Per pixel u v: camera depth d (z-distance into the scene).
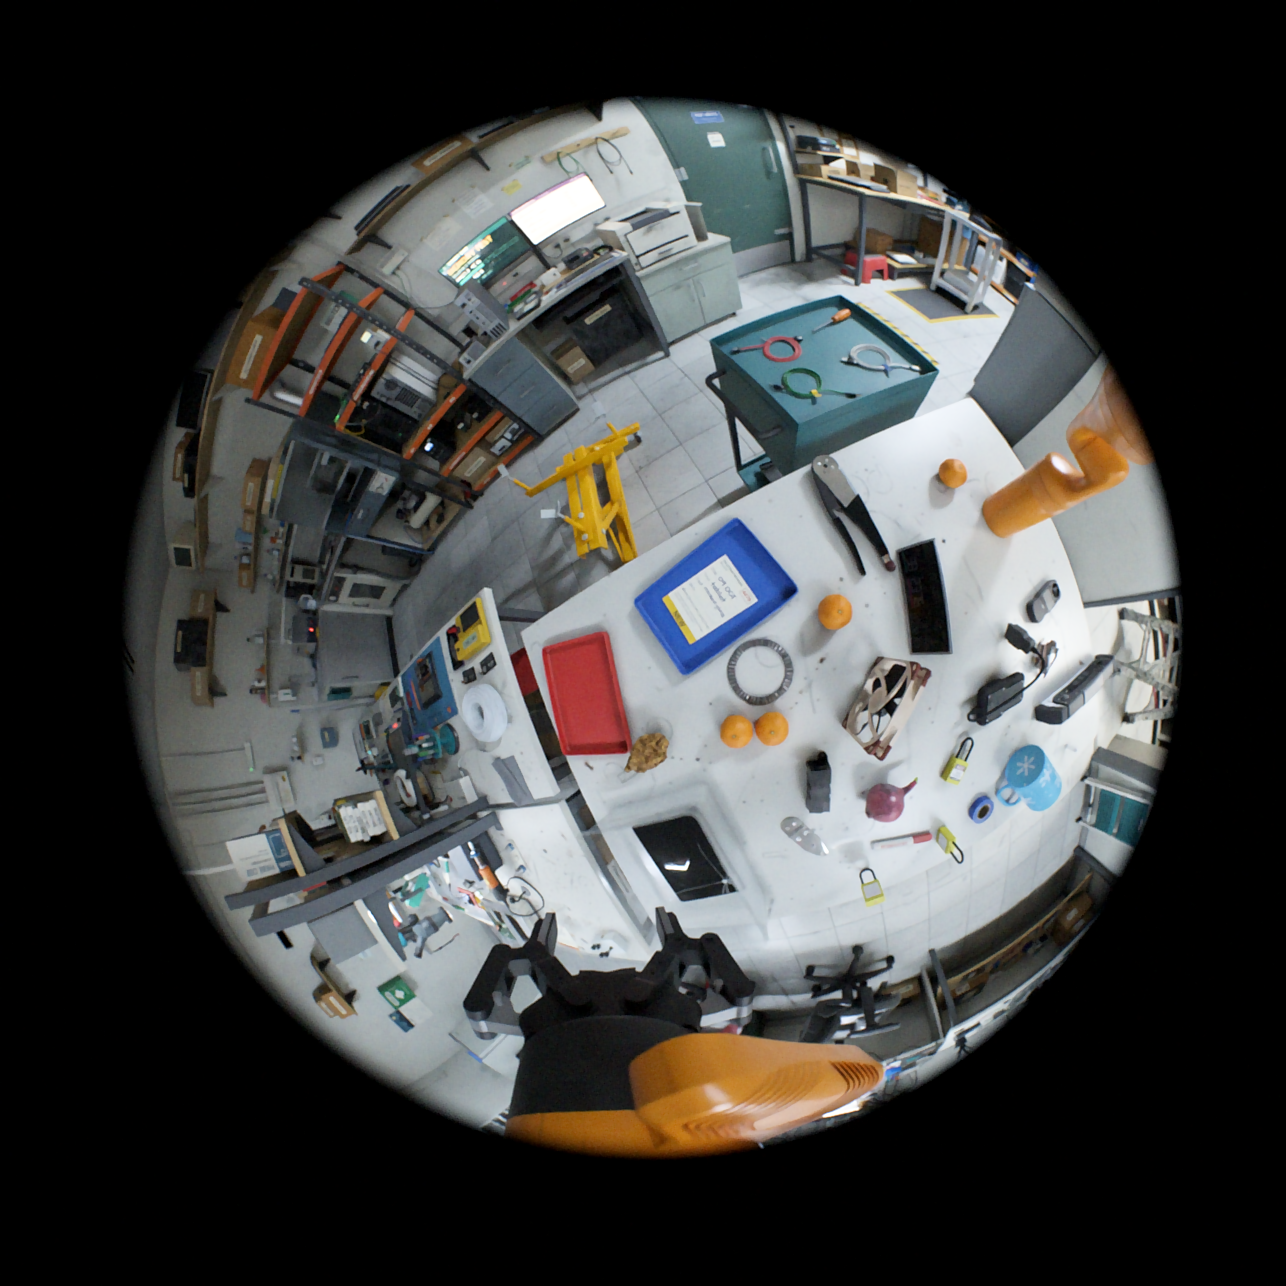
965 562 0.335
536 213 0.463
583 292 0.893
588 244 0.817
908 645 0.380
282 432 0.734
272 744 1.139
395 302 0.627
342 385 0.844
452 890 0.926
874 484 0.402
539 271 0.907
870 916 0.864
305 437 0.708
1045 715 0.219
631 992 0.066
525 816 0.698
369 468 1.286
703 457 1.337
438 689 0.851
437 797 0.899
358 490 1.303
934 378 0.327
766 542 0.478
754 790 0.467
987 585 0.315
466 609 0.768
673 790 0.523
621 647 0.575
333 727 1.756
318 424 0.708
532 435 1.695
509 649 1.769
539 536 1.710
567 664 0.619
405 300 0.657
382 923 0.280
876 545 0.392
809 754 0.436
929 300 0.673
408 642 2.395
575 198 0.430
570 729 0.612
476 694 0.692
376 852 0.388
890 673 0.349
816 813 0.391
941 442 0.338
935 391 0.832
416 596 2.349
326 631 1.805
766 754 0.464
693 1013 0.056
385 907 0.315
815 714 0.437
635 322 1.369
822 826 0.413
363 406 0.818
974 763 0.306
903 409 0.440
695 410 1.358
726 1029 0.686
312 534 1.610
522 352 1.070
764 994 0.984
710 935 0.111
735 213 0.662
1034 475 0.164
